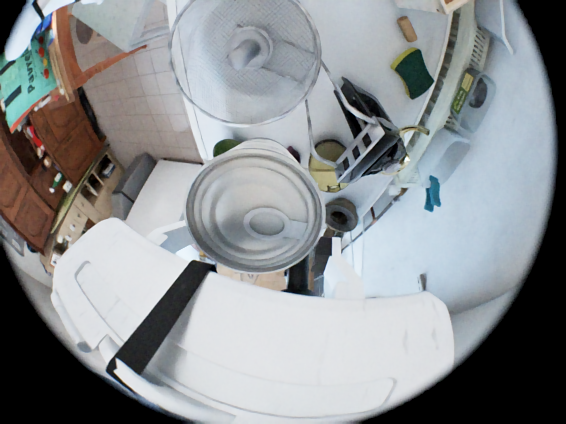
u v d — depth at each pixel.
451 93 0.216
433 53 0.217
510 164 0.100
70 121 1.059
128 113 1.439
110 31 0.310
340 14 0.219
